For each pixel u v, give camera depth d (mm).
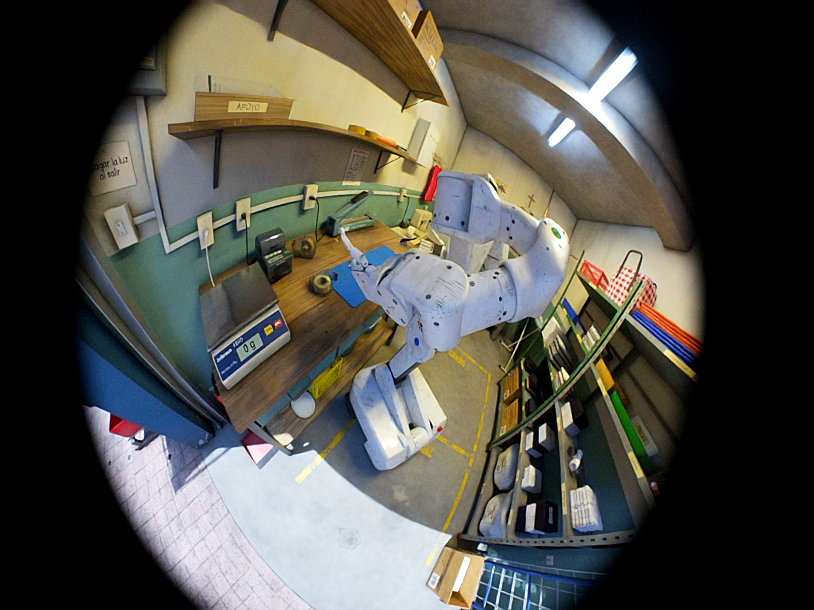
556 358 926
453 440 1249
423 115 1066
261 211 576
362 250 997
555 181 1182
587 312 822
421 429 925
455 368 1879
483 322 232
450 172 326
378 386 1047
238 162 330
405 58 377
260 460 609
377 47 317
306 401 955
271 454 692
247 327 356
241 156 327
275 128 332
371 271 376
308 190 732
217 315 294
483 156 2004
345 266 830
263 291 432
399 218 1892
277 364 410
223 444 494
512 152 1649
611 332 303
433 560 379
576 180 706
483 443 1255
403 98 781
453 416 1436
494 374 2011
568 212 1342
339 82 426
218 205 342
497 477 806
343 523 546
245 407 276
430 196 2120
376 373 1051
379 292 305
